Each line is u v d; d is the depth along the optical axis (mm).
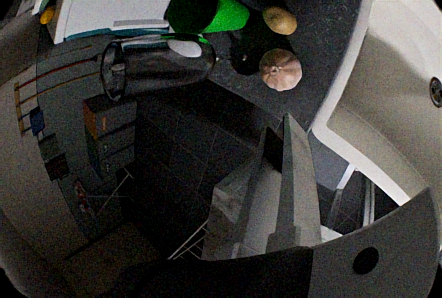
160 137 2072
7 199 948
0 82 526
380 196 992
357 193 1103
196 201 2101
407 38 252
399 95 346
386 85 366
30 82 994
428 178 317
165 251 3374
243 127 1463
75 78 1587
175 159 2047
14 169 1103
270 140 145
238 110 1437
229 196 407
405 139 367
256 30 271
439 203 260
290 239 62
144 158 2430
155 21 343
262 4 246
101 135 1891
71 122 1825
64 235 2320
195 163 1889
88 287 2174
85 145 2190
